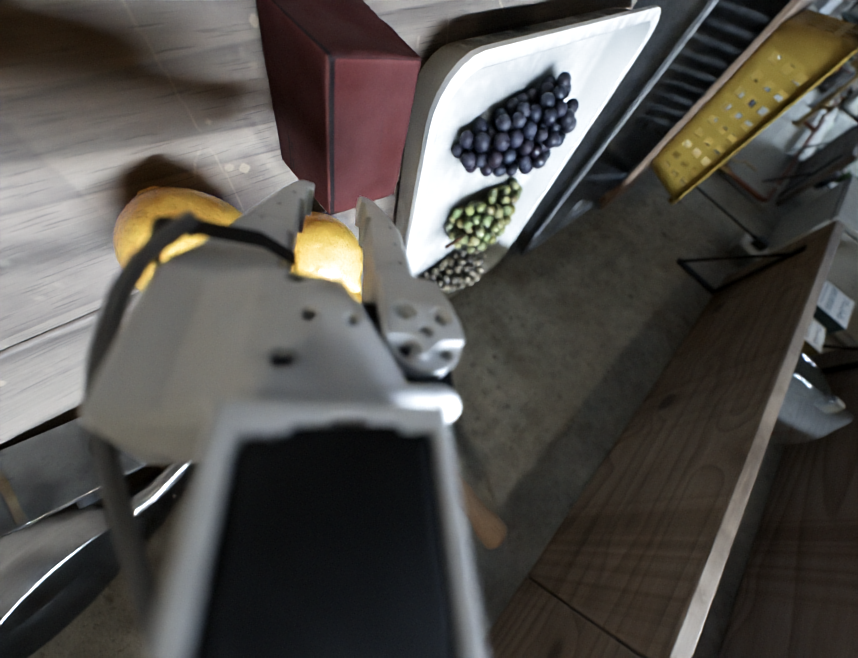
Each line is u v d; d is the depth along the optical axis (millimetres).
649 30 289
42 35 95
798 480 606
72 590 316
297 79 128
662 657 259
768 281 673
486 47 172
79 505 229
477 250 502
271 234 83
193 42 118
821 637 421
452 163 299
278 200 93
